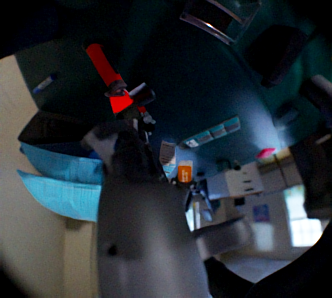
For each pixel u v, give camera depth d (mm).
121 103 195
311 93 118
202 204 2829
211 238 53
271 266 934
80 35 99
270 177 2060
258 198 2201
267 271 861
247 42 111
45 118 235
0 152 164
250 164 1381
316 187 322
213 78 201
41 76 140
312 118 218
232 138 421
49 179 172
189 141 431
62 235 777
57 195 176
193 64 177
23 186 318
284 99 199
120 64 173
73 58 135
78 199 197
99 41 112
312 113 197
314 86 101
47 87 174
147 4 75
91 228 1110
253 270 1079
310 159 408
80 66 156
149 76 205
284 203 1569
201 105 278
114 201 51
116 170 66
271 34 74
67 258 700
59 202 177
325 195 232
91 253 983
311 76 100
